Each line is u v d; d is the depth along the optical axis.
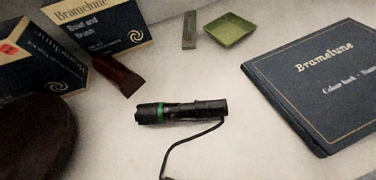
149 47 0.322
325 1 0.318
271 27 0.298
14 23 0.186
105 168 0.192
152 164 0.186
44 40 0.216
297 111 0.183
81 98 0.268
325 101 0.185
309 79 0.206
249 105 0.211
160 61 0.291
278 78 0.214
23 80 0.216
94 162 0.199
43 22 0.290
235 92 0.226
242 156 0.176
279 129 0.187
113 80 0.236
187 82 0.251
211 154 0.182
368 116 0.168
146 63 0.294
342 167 0.156
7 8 0.256
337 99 0.184
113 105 0.248
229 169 0.170
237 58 0.265
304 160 0.164
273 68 0.225
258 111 0.204
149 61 0.296
